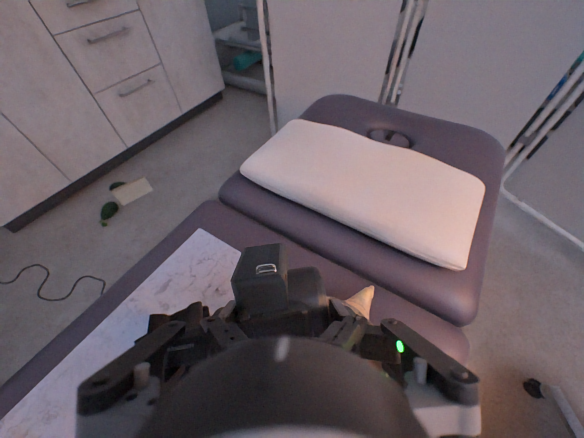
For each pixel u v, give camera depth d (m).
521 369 0.872
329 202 0.500
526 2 0.799
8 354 0.948
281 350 0.055
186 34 1.574
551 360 0.886
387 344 0.131
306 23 1.006
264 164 0.560
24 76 1.066
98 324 0.428
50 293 1.093
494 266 1.110
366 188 0.490
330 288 0.455
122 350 0.401
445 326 0.416
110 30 1.247
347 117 0.797
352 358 0.059
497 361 0.889
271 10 0.978
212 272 0.480
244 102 2.059
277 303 0.158
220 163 1.595
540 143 1.570
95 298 1.073
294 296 0.170
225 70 2.336
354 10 0.968
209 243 0.520
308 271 0.184
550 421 0.786
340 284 0.461
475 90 1.025
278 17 0.995
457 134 0.724
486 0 0.842
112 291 0.470
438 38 0.976
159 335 0.120
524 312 0.988
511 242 1.182
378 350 0.133
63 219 1.348
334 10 0.970
